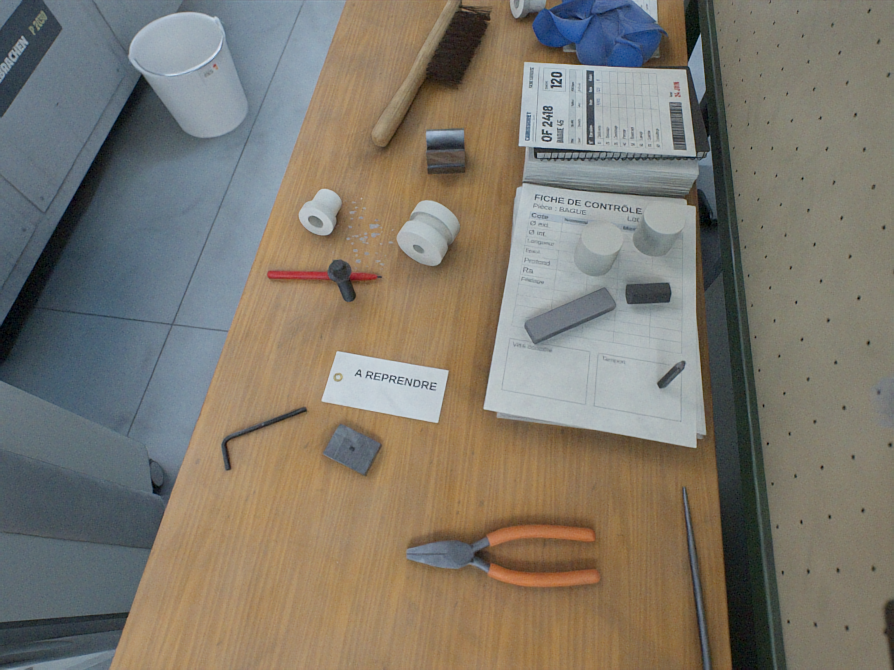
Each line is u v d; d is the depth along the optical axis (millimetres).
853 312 412
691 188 689
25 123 1454
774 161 564
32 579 727
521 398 544
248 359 604
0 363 1566
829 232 454
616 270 606
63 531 804
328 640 481
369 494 536
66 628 895
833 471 413
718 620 479
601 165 646
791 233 514
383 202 695
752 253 589
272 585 502
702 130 649
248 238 1733
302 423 570
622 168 643
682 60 792
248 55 2120
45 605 734
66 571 796
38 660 815
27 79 1444
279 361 602
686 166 641
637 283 598
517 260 616
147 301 1642
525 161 693
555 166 653
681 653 469
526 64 705
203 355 1556
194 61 1938
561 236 628
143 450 1142
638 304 586
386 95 780
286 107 1987
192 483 546
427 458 549
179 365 1545
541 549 509
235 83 1857
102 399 1507
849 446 399
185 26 1832
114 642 992
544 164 653
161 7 1934
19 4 1396
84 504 862
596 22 758
